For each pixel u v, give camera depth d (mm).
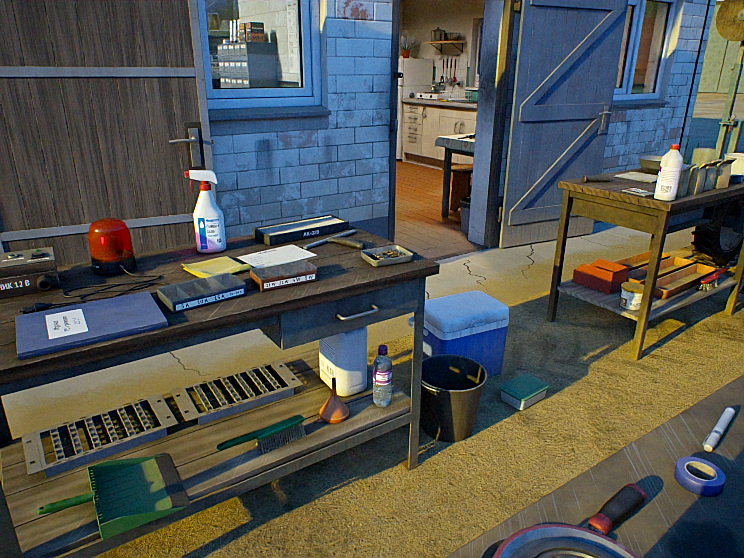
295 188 3265
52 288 1485
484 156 4236
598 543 413
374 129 3449
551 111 4091
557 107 4104
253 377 1995
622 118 4869
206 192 1726
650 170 3070
